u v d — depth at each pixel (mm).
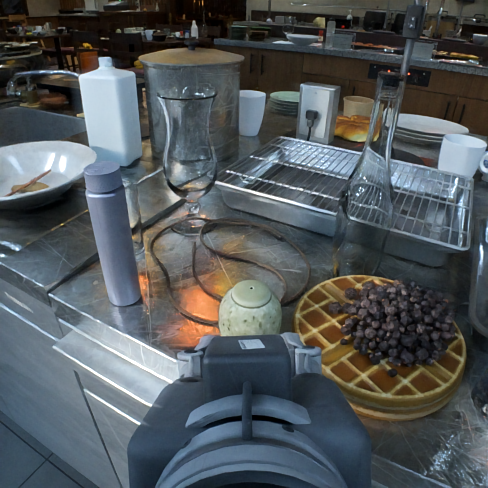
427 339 351
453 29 4602
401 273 522
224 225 615
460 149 697
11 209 619
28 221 587
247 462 94
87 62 1225
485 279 514
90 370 426
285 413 122
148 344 403
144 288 480
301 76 2757
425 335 353
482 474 293
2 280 526
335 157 748
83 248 531
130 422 538
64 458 903
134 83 738
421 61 2327
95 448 706
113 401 529
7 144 1226
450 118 2412
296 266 529
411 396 314
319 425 121
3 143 1212
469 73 2229
